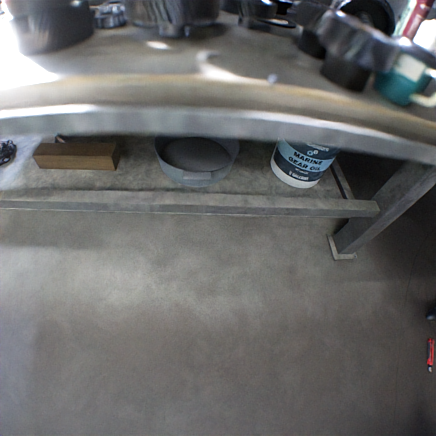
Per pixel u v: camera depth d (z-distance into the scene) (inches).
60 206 27.57
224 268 39.72
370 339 34.25
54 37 12.94
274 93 12.02
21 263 34.96
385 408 27.29
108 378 27.69
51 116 10.08
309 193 41.32
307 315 36.24
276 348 32.84
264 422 26.44
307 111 13.05
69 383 26.22
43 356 27.53
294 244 43.95
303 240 44.68
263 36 18.82
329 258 42.94
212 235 43.16
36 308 31.32
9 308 30.29
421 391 28.48
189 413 26.48
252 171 42.73
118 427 24.05
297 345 33.29
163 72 11.89
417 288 40.61
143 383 28.07
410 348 33.26
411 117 12.96
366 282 40.62
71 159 36.31
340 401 28.31
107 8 17.85
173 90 11.67
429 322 36.26
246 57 14.62
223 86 11.64
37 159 35.69
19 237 37.62
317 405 28.00
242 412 27.13
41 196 26.76
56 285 34.05
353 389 29.37
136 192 28.83
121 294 35.02
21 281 33.22
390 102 14.37
